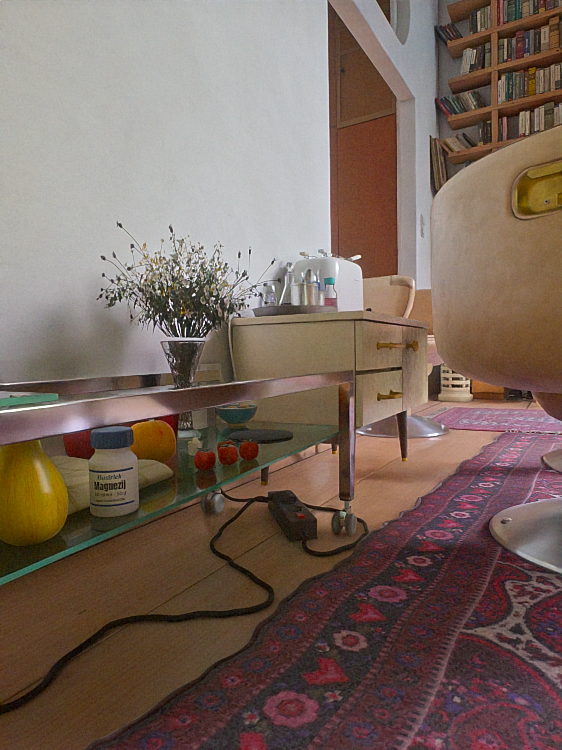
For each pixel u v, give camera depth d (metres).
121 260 1.002
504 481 1.312
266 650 0.582
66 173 0.889
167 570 0.820
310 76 1.705
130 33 1.011
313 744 0.438
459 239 0.805
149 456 0.670
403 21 3.419
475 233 0.766
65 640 0.619
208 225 1.239
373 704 0.487
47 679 0.532
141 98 1.040
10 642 0.615
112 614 0.681
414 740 0.440
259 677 0.533
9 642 0.615
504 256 0.716
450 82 3.887
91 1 0.927
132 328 1.029
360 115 3.878
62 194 0.883
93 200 0.940
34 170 0.835
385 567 0.804
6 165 0.793
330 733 0.451
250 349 1.272
